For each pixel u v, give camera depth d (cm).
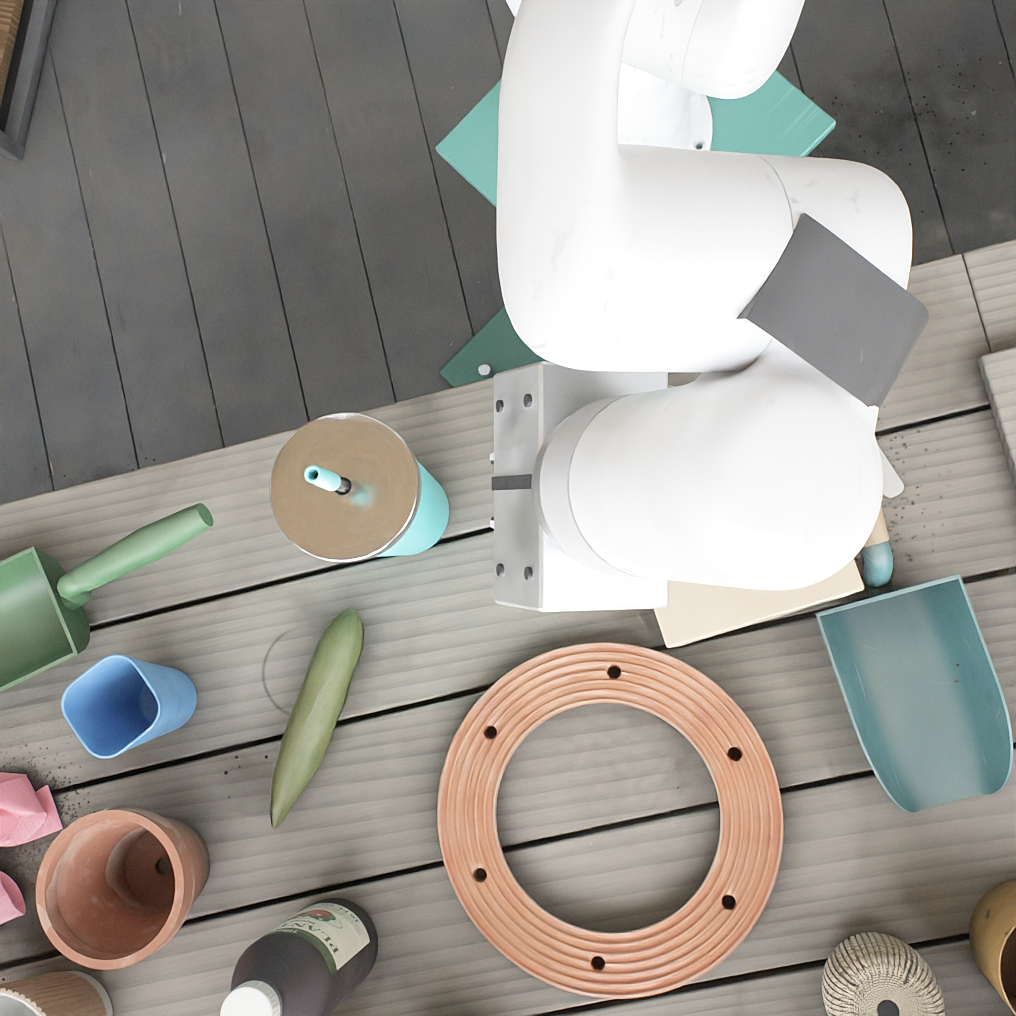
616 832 99.1
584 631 101.2
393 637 103.5
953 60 188.0
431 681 102.6
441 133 198.7
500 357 192.1
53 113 209.0
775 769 97.8
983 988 94.1
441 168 198.1
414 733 102.3
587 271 40.4
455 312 195.3
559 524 52.7
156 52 207.4
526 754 100.8
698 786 98.5
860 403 43.9
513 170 42.6
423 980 100.2
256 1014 82.6
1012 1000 91.9
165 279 203.0
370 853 101.8
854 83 189.8
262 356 199.2
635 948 96.1
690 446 42.7
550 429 55.6
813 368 43.8
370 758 102.6
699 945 95.4
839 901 96.2
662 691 97.8
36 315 205.6
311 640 104.5
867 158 188.3
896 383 99.6
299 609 104.9
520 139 42.1
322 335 198.1
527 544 56.7
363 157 200.3
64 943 94.9
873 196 44.1
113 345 203.3
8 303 206.6
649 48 74.1
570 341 42.0
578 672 98.9
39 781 106.6
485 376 191.7
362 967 96.4
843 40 190.8
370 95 201.2
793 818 97.3
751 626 157.5
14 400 204.6
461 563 103.3
